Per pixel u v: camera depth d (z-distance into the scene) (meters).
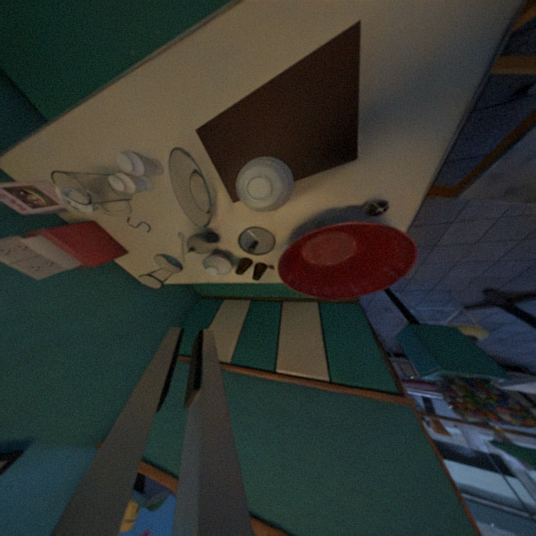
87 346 0.645
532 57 0.417
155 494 0.641
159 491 0.664
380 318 1.777
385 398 0.566
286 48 0.219
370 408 0.605
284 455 0.539
